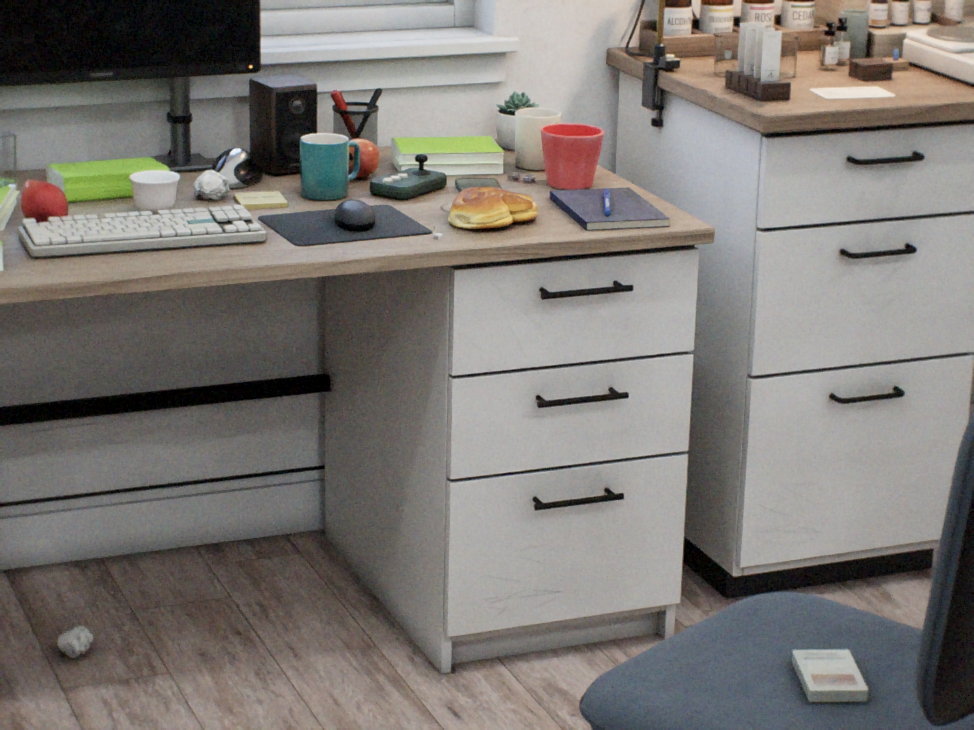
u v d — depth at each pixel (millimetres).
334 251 3508
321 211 3725
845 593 4157
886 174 3909
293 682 3766
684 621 4027
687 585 4176
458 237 3602
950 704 2380
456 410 3647
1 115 3936
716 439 4075
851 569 4207
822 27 4331
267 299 4219
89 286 3335
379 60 4147
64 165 3826
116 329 4128
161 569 4192
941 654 2341
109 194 3774
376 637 3937
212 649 3877
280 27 4177
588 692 2695
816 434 4016
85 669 3795
